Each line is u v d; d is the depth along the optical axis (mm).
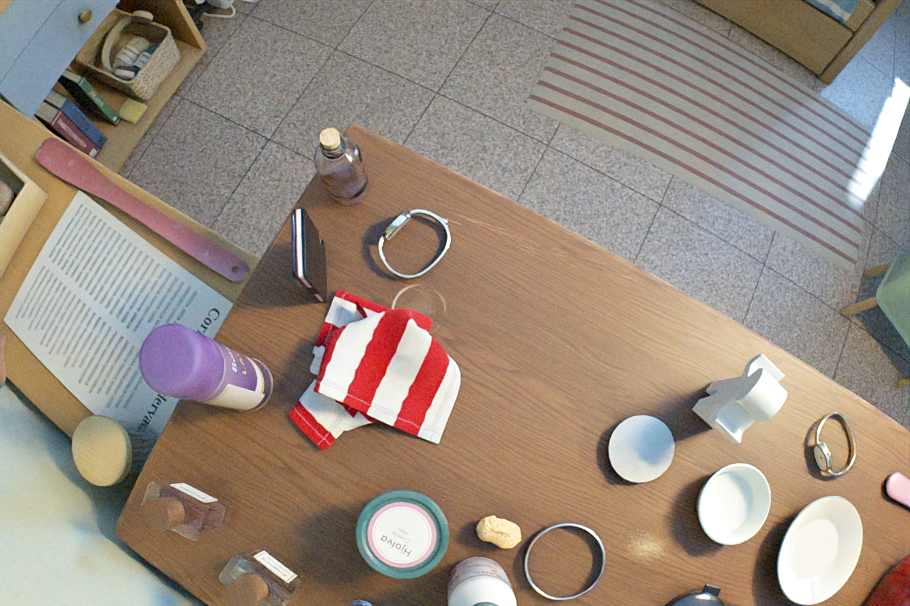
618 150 1512
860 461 499
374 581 485
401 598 481
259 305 541
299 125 1534
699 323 535
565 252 551
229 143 1525
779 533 486
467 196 564
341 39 1597
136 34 1555
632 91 1549
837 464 500
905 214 1476
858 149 1519
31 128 751
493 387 523
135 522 493
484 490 503
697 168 1496
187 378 361
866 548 476
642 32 1598
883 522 482
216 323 675
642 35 1595
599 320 536
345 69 1573
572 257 550
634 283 544
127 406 652
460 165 1503
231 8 1636
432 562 440
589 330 534
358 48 1589
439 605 479
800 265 1439
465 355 530
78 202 714
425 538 446
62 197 722
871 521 483
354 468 508
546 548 490
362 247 553
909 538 475
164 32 1461
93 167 721
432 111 1539
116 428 554
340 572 486
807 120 1538
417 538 446
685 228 1463
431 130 1526
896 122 1553
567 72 1561
